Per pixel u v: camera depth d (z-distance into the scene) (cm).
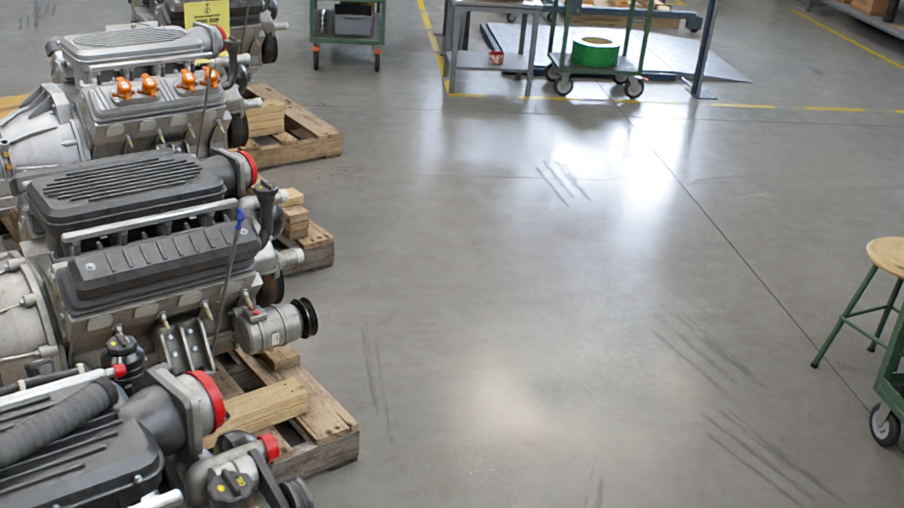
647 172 483.6
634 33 741.8
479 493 254.1
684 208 444.2
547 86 611.8
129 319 220.4
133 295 213.7
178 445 140.3
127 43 312.9
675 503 256.4
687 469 269.9
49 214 213.2
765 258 401.2
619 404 296.4
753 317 353.7
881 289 382.9
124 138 310.3
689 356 325.3
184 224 232.9
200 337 238.3
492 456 268.6
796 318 355.5
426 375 302.9
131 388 151.7
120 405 138.5
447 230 402.6
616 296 360.6
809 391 311.2
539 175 468.5
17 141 302.3
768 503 259.3
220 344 257.0
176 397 138.8
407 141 498.5
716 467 271.7
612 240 406.0
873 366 328.5
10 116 307.4
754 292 372.2
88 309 209.7
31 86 533.7
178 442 139.9
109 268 204.3
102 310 212.6
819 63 724.5
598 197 448.5
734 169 497.4
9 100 396.5
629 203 444.7
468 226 407.9
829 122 586.7
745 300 365.5
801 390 311.4
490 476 260.7
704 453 277.2
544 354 319.5
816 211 453.2
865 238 428.3
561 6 764.5
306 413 258.9
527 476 261.9
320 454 251.5
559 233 408.4
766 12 892.4
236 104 336.7
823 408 302.9
